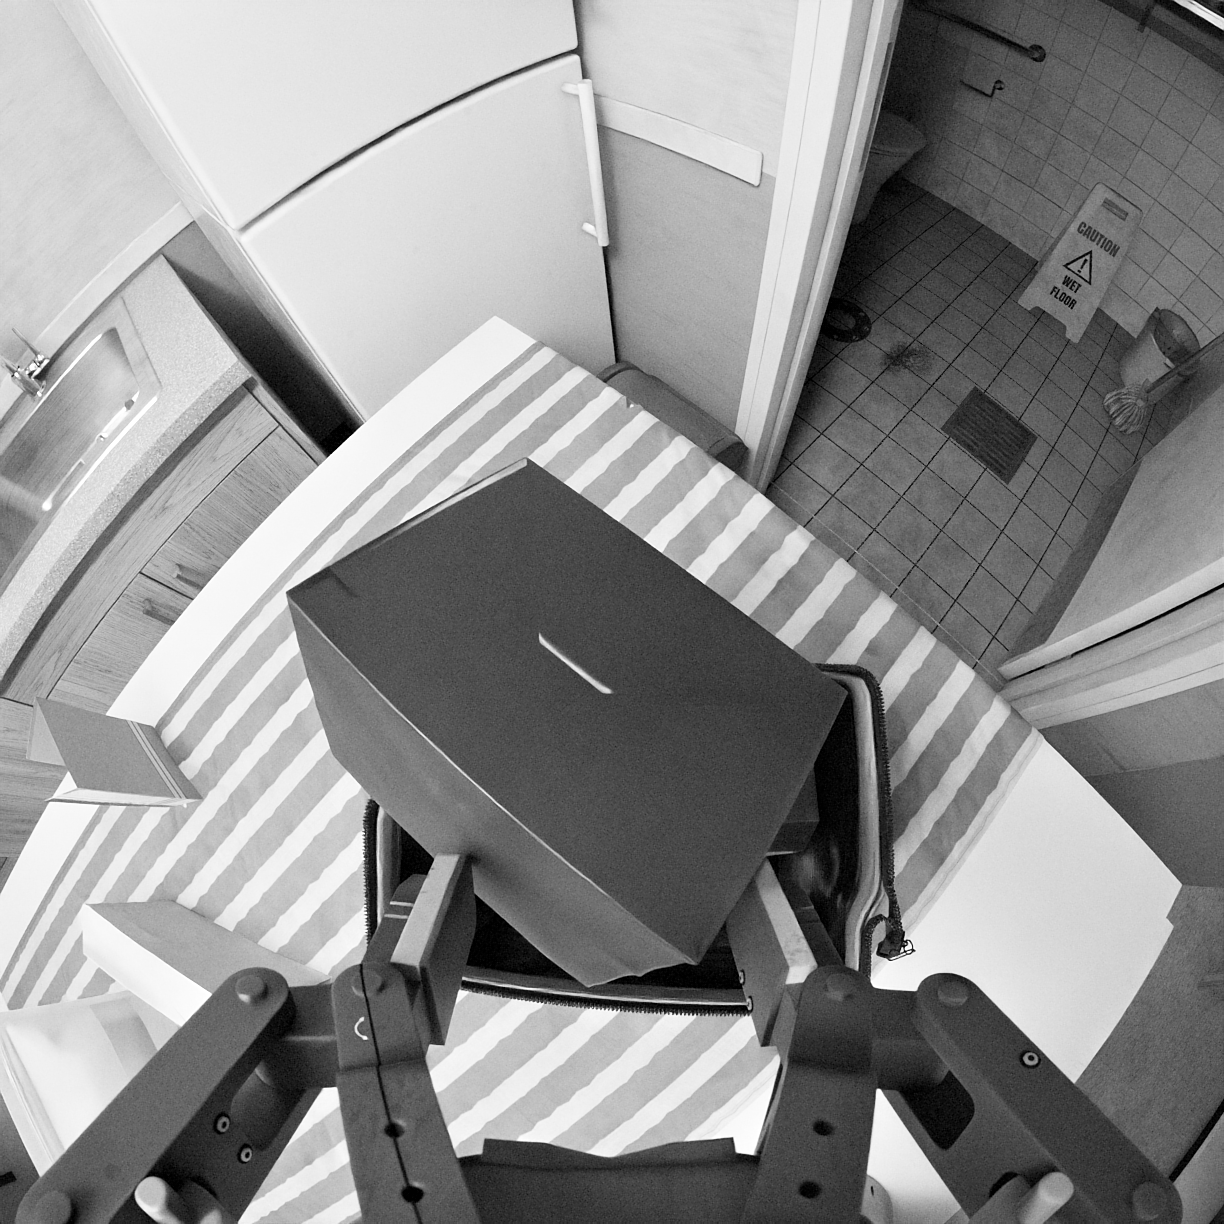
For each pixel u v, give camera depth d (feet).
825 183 2.064
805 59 1.537
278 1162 1.439
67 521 2.050
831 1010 0.233
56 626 2.268
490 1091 1.587
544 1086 1.591
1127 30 2.545
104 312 2.616
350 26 1.326
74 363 2.492
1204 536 2.266
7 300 1.972
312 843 1.906
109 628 2.623
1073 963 1.556
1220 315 4.235
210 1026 0.182
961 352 5.587
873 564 4.850
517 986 1.025
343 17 1.273
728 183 2.425
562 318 3.695
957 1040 0.199
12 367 2.157
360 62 1.493
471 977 1.038
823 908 1.270
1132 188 4.130
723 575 2.137
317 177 1.845
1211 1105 2.572
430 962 0.267
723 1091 1.552
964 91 4.865
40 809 2.709
